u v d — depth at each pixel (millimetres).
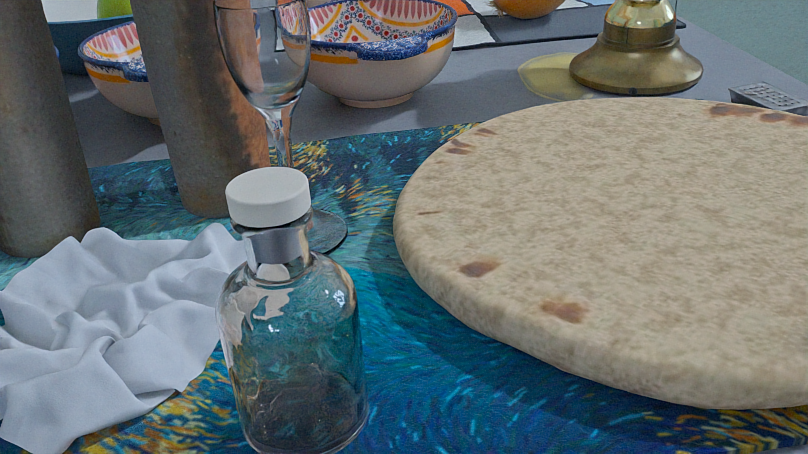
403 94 566
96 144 551
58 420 280
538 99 579
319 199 449
